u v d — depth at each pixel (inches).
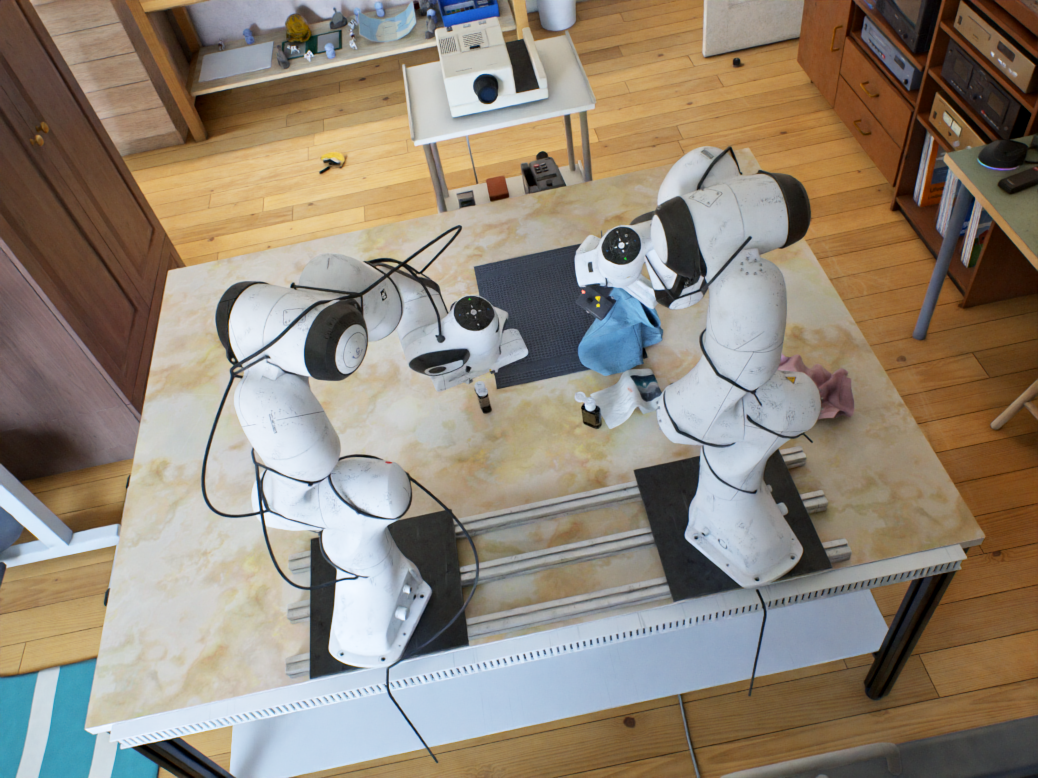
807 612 83.99
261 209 157.59
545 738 88.54
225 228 155.23
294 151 169.01
